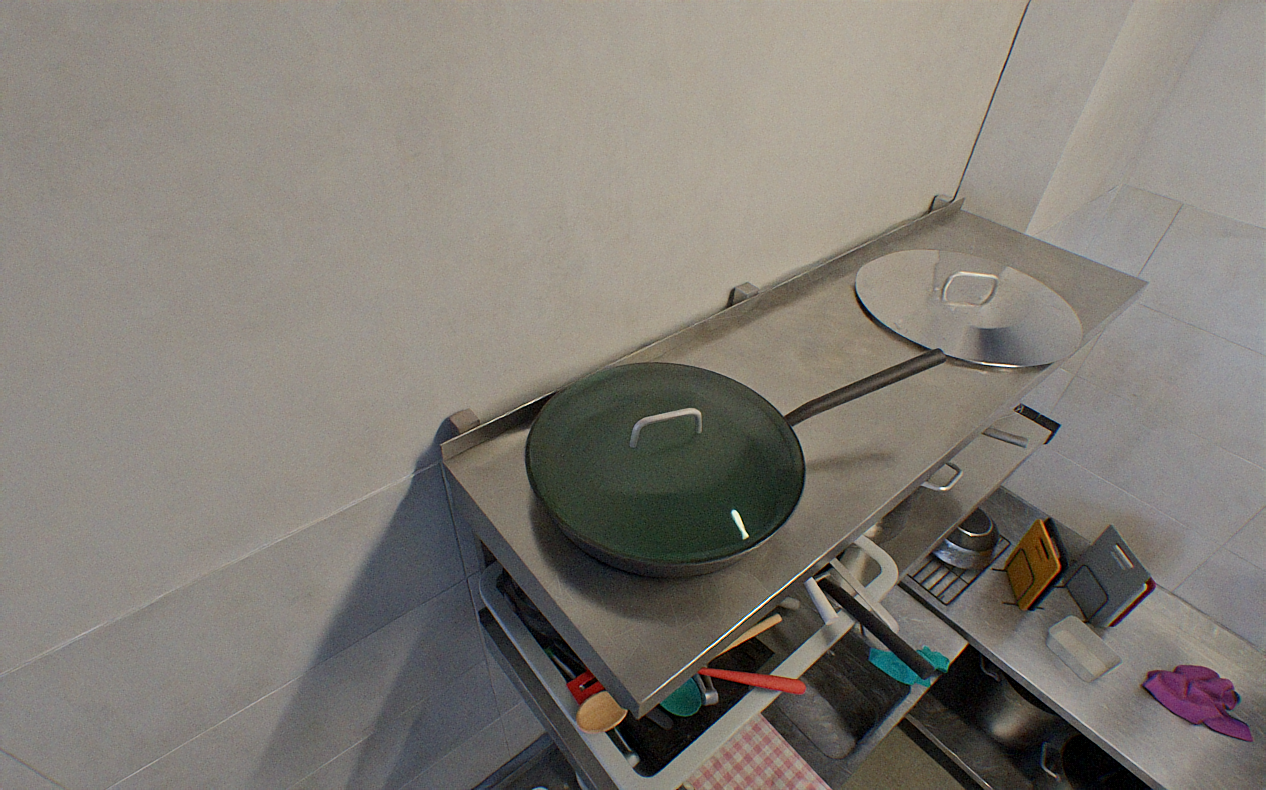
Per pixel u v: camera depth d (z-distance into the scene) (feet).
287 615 2.979
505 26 2.152
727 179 3.297
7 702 2.307
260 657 3.015
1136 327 6.223
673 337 3.507
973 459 4.920
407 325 2.559
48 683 2.374
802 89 3.282
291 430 2.480
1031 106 4.466
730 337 3.659
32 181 1.598
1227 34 4.921
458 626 3.952
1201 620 6.733
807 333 3.703
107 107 1.614
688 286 3.579
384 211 2.241
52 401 1.896
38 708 2.403
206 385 2.172
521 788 5.614
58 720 2.489
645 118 2.746
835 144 3.729
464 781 5.292
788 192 3.693
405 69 2.027
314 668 3.306
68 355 1.858
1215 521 6.331
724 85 2.928
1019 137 4.606
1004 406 3.284
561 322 3.102
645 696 2.117
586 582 2.443
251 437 2.386
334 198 2.107
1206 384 5.945
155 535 2.349
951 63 4.050
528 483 2.812
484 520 2.731
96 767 2.739
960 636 6.870
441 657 4.023
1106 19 3.945
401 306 2.494
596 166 2.722
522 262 2.753
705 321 3.618
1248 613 6.412
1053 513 7.694
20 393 1.831
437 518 3.282
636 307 3.395
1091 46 4.060
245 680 3.034
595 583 2.440
